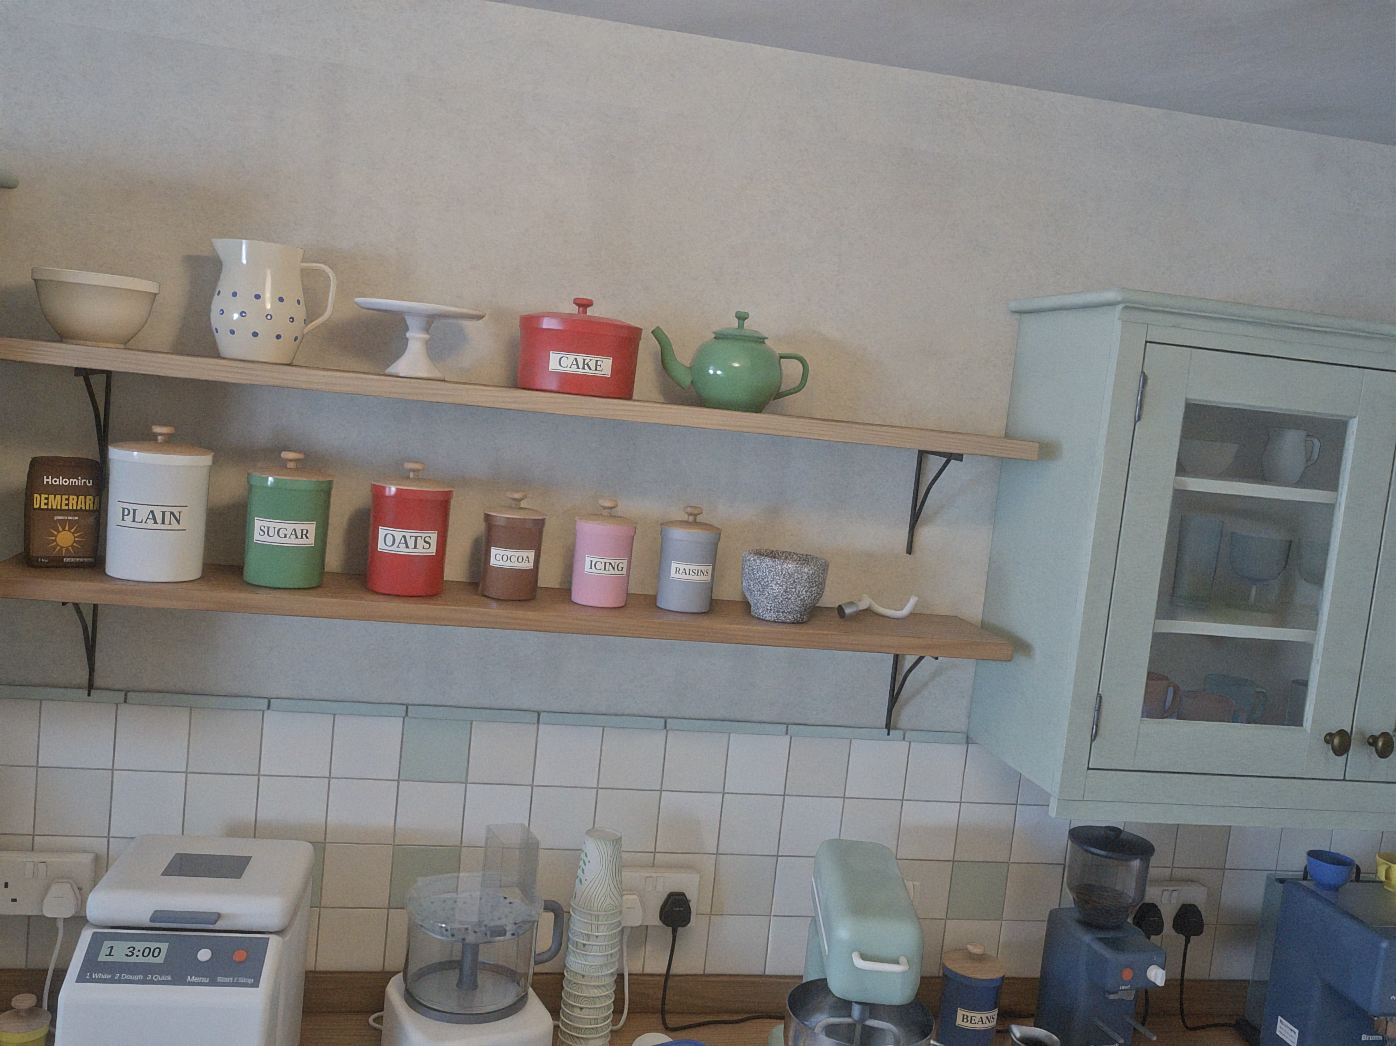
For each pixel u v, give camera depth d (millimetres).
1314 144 2180
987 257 2092
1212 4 1592
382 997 2018
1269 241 2185
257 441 1906
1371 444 1890
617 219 1968
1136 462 1820
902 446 1867
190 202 1850
